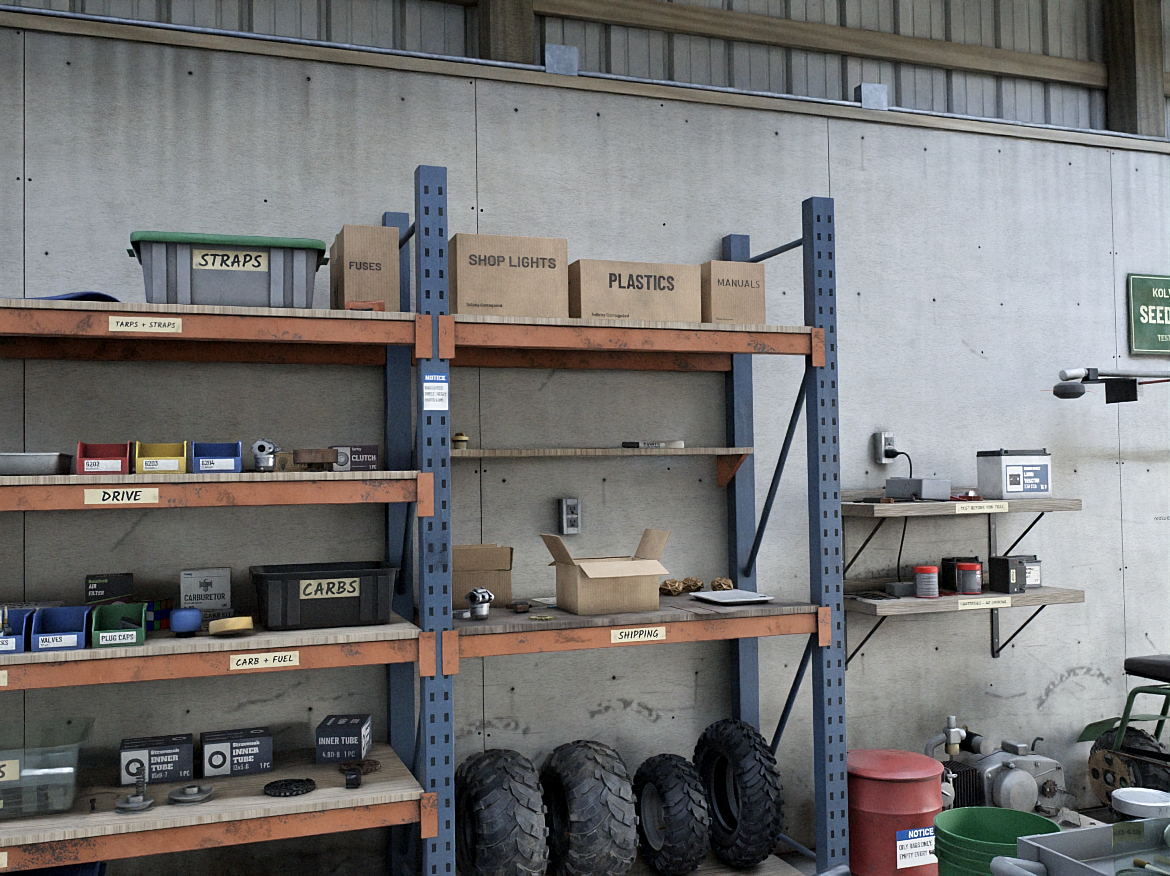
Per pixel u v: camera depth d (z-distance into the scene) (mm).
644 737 3432
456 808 3029
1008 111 4225
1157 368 4184
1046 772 3441
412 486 2646
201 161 3051
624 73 3695
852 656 3623
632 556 3439
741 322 3126
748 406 3498
